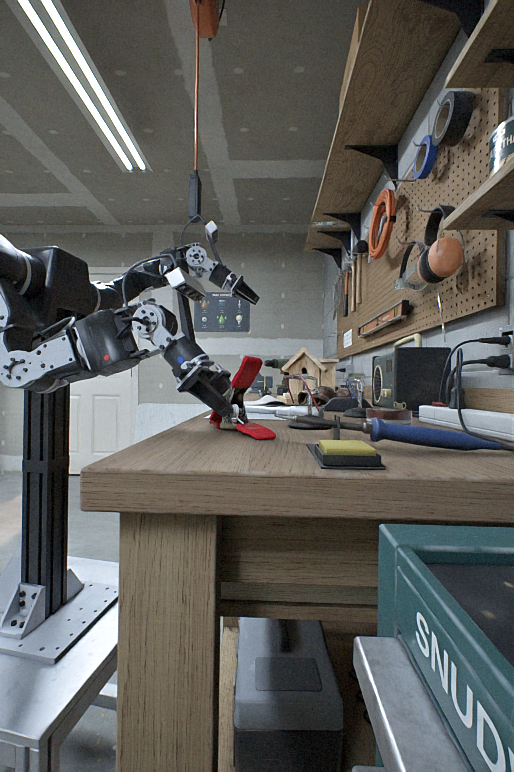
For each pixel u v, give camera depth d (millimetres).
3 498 2823
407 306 1236
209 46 1629
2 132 2215
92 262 3510
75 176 2681
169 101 1951
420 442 370
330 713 643
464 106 847
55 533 729
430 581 155
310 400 581
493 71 643
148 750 309
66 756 893
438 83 1126
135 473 288
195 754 307
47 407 706
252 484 285
